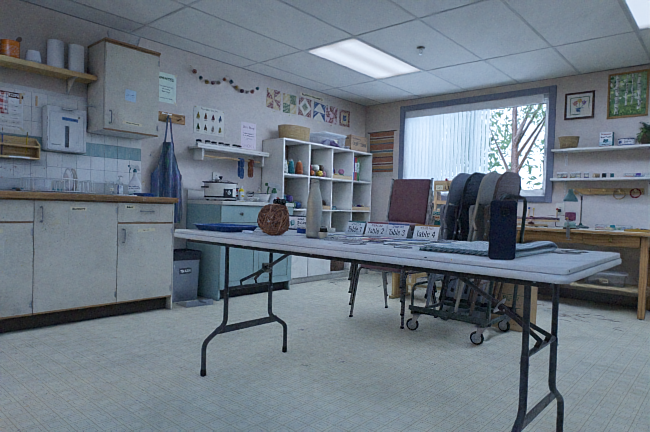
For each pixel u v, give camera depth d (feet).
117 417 6.156
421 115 19.814
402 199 12.789
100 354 8.650
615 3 10.444
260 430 5.921
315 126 19.233
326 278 18.477
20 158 11.188
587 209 15.651
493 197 9.879
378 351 9.353
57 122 11.595
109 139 12.944
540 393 7.427
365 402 6.875
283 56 14.840
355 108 21.179
